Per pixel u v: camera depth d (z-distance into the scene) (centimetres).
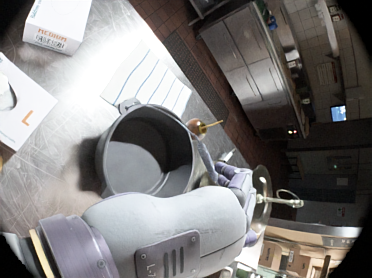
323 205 492.8
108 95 51.2
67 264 6.3
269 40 192.7
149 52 63.7
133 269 8.7
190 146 58.1
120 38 55.6
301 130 275.5
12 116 28.4
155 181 59.4
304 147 453.0
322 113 327.3
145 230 9.2
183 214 10.6
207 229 10.8
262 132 323.3
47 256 6.3
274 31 210.1
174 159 61.7
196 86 232.5
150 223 9.5
